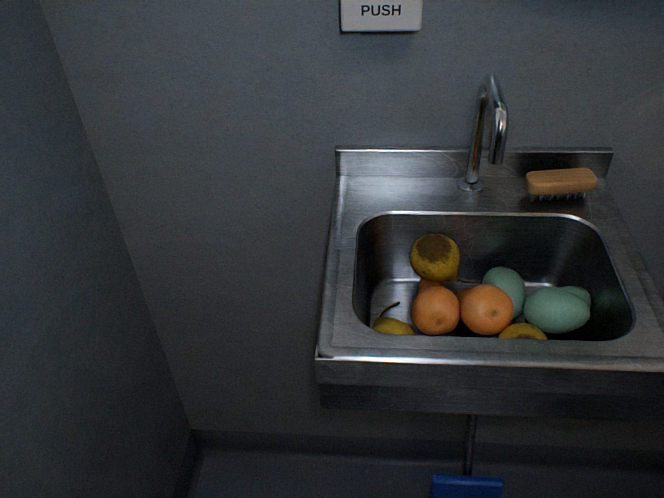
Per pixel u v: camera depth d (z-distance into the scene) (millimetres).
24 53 741
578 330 815
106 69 828
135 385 1105
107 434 993
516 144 859
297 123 863
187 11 765
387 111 839
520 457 1420
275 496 1404
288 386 1300
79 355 894
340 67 801
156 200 978
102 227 960
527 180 825
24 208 747
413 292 882
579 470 1421
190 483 1428
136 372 1108
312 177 924
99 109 871
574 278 843
